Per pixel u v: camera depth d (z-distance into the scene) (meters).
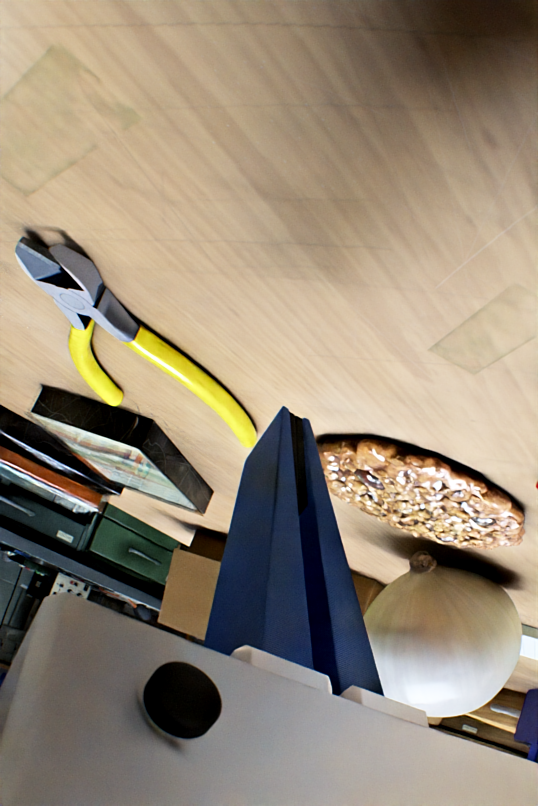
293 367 0.215
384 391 0.209
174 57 0.107
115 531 2.231
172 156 0.134
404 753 0.064
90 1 0.100
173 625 0.571
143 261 0.181
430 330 0.167
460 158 0.111
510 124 0.100
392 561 0.442
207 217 0.151
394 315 0.166
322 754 0.058
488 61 0.090
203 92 0.114
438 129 0.106
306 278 0.163
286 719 0.058
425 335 0.170
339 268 0.155
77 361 0.253
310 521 0.127
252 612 0.101
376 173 0.121
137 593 2.305
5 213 0.177
